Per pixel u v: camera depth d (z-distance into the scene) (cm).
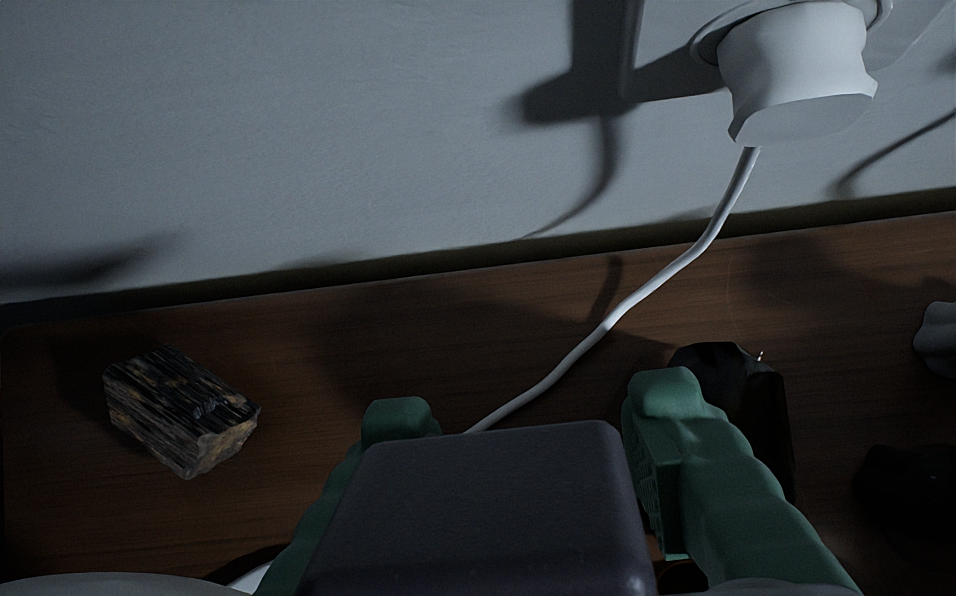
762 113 21.6
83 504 44.4
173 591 19.7
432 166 34.1
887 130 35.2
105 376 40.4
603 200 41.9
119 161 30.0
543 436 10.3
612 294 42.4
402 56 24.1
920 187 45.6
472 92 27.1
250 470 43.5
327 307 44.1
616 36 24.2
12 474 45.1
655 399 19.5
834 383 40.5
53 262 43.2
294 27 21.8
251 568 42.9
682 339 41.7
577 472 9.2
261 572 41.3
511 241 48.8
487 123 29.9
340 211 39.2
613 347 42.0
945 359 39.0
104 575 20.9
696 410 19.4
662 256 42.3
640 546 7.7
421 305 43.5
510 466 9.6
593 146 33.6
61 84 23.7
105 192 33.2
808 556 13.4
